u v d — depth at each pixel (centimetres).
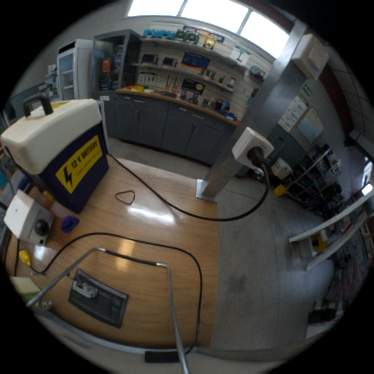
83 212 22.7
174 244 27.6
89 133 18.6
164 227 29.7
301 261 122.8
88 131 17.9
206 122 124.6
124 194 31.3
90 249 18.4
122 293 15.0
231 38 53.6
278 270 103.7
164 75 111.8
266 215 166.0
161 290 19.0
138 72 103.8
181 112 117.1
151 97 101.8
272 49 49.7
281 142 172.8
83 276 12.8
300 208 250.2
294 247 140.5
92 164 23.9
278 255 120.6
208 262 26.9
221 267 94.4
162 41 60.3
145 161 150.2
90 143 20.3
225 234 120.7
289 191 245.8
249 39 48.7
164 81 119.7
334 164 121.5
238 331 45.1
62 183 14.1
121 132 141.1
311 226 219.8
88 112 15.0
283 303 67.1
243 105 136.9
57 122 8.5
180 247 27.5
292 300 68.7
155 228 28.6
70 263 13.4
